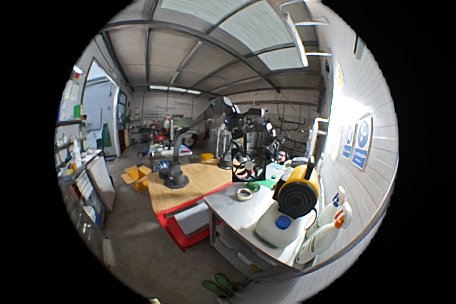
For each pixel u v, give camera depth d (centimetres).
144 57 122.0
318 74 127.7
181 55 165.5
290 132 323.9
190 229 73.2
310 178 23.1
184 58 180.4
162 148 150.9
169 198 48.5
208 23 71.6
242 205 48.6
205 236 75.8
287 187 25.7
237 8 35.5
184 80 343.6
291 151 300.3
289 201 24.8
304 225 28.6
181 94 559.9
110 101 150.9
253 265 40.5
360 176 10.2
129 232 46.0
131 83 216.4
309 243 14.1
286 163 118.5
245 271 34.9
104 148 168.2
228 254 54.6
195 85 389.7
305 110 267.6
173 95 527.4
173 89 457.7
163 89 425.5
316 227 18.4
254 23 67.1
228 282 24.9
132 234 46.4
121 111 319.6
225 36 109.2
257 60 184.0
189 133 48.5
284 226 21.6
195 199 55.6
